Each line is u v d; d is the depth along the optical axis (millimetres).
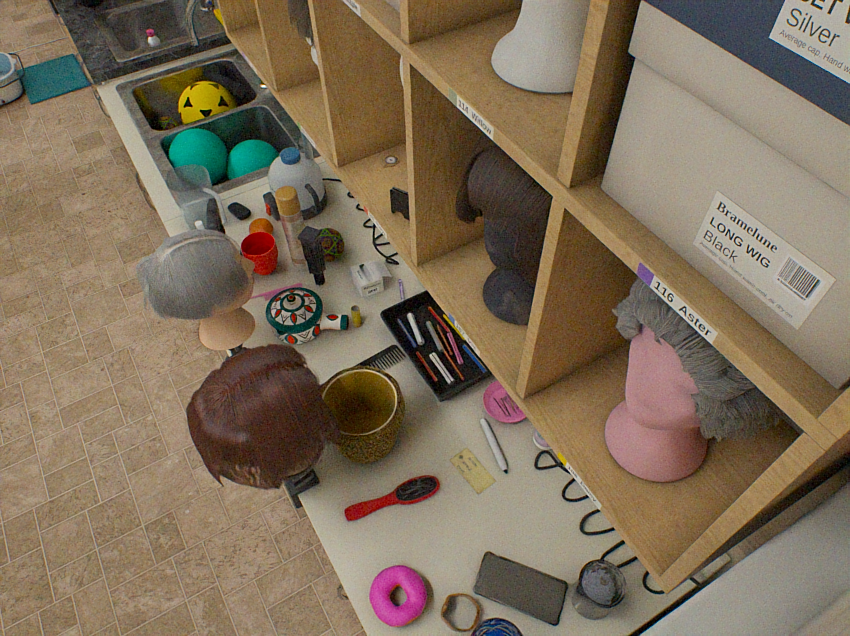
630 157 524
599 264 712
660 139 487
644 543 759
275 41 1256
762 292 465
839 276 406
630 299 673
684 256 520
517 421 1360
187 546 2092
